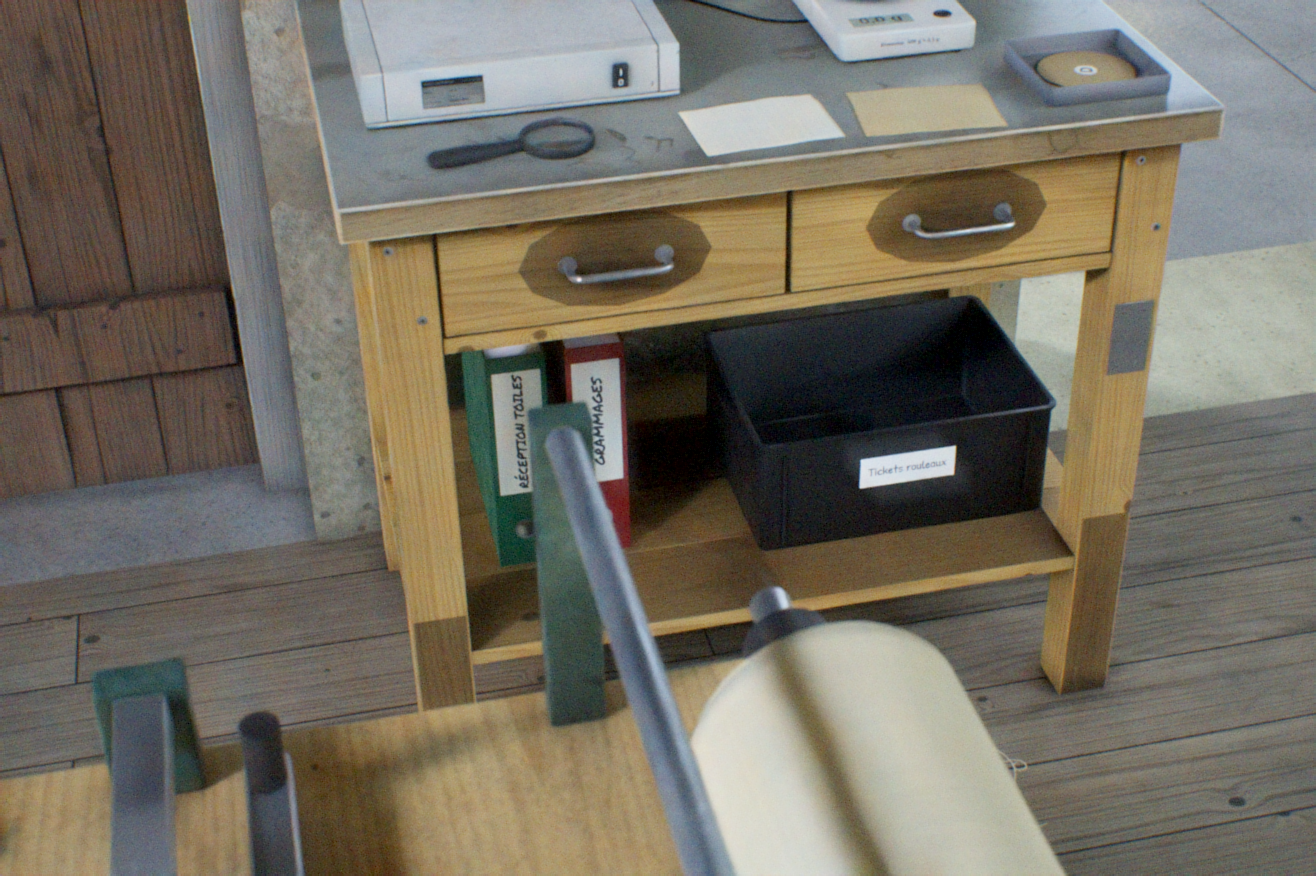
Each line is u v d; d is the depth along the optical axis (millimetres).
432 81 2139
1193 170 4033
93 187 2843
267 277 2908
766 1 2474
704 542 2578
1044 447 2568
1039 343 3455
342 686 2710
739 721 1128
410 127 2170
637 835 1275
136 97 2785
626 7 2276
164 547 2993
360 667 2744
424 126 2172
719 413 2681
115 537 3018
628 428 2813
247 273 2897
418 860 1259
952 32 2297
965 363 2833
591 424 1232
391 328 2123
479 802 1303
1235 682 2683
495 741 1353
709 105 2206
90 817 1298
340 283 2768
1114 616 2611
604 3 2288
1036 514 2618
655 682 1021
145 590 2901
